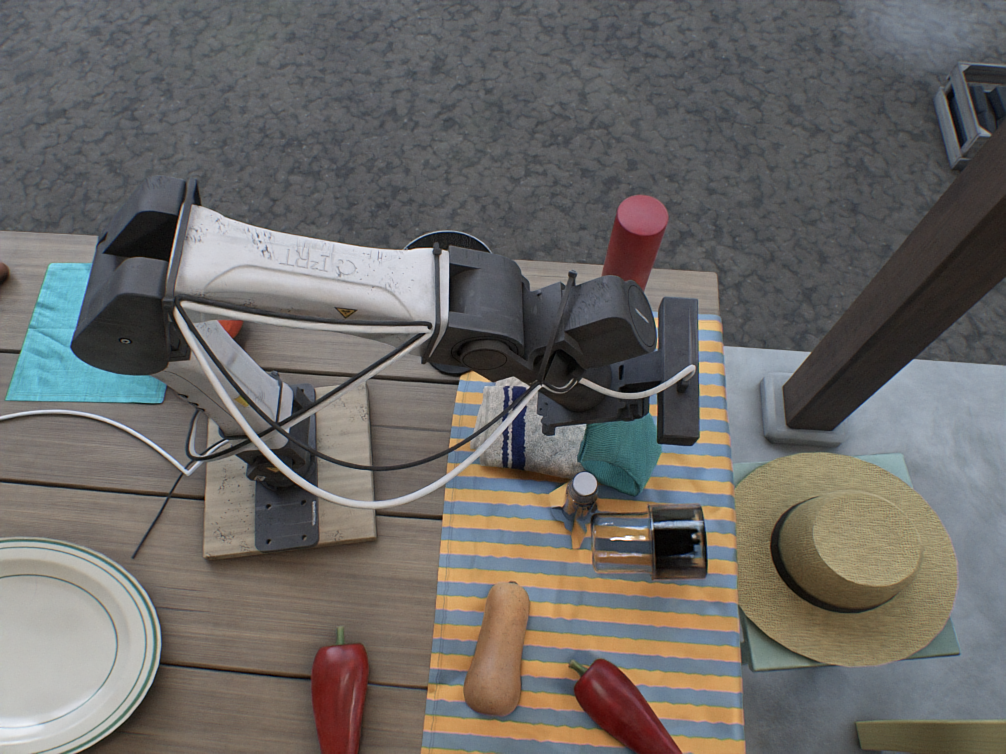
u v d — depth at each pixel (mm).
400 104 2140
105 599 791
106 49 2267
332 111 2132
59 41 2288
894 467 1179
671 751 698
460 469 493
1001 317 1806
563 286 550
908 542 1020
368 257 494
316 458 854
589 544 825
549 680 765
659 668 768
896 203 1962
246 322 957
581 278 978
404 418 895
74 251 1010
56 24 2324
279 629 791
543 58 2213
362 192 2001
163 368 514
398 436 885
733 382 1738
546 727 745
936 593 1085
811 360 1507
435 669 771
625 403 623
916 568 1006
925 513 1137
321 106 2142
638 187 1995
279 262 468
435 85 2171
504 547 825
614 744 737
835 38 2239
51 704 754
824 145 2052
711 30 2258
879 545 1022
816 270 1873
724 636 778
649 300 962
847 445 1666
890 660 1042
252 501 837
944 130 2050
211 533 822
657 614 792
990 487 1617
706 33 2252
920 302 1127
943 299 1114
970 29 2254
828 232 1923
